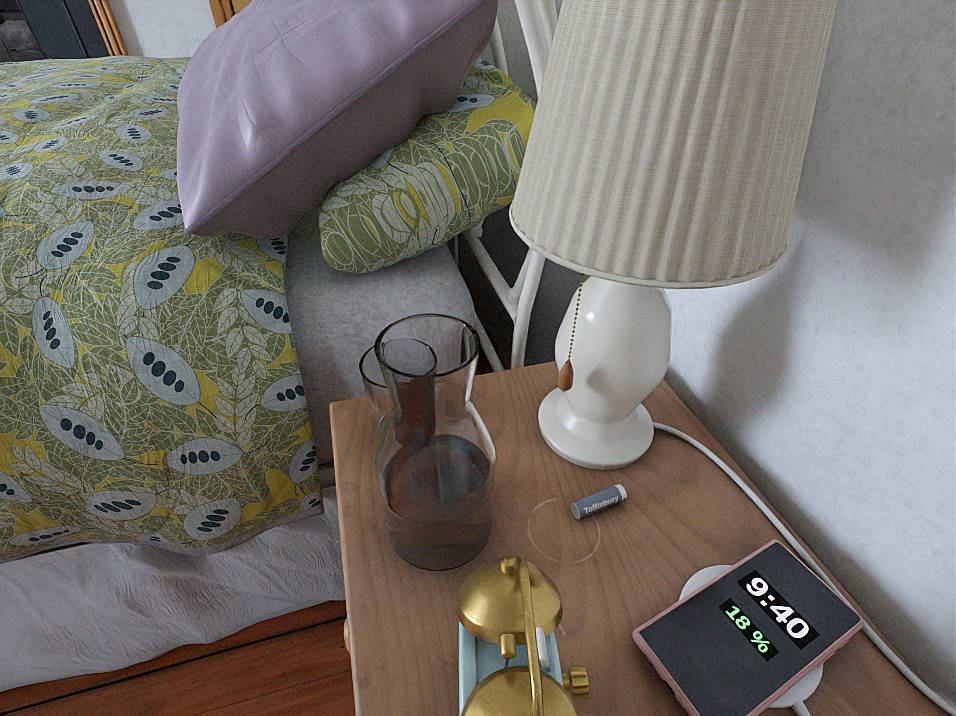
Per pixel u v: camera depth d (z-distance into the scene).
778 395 0.448
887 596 0.380
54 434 0.530
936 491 0.333
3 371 0.506
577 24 0.265
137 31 2.298
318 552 0.861
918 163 0.310
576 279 0.806
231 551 0.781
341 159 0.548
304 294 0.629
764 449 0.476
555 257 0.314
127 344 0.531
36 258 0.549
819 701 0.323
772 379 0.452
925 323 0.322
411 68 0.511
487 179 0.591
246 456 0.612
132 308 0.534
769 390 0.457
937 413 0.324
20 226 0.572
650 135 0.258
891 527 0.368
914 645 0.366
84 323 0.524
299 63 0.505
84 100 0.949
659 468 0.467
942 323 0.313
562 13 0.284
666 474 0.462
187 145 0.554
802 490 0.441
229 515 0.650
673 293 0.569
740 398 0.495
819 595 0.357
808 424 0.422
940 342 0.315
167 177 0.693
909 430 0.343
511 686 0.208
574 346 0.412
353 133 0.534
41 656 0.757
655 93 0.250
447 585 0.379
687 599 0.354
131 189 0.655
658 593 0.376
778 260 0.314
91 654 0.802
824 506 0.421
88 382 0.526
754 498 0.437
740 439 0.505
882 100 0.324
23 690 0.857
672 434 0.500
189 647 0.912
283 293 0.590
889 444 0.358
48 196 0.607
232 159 0.511
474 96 0.596
